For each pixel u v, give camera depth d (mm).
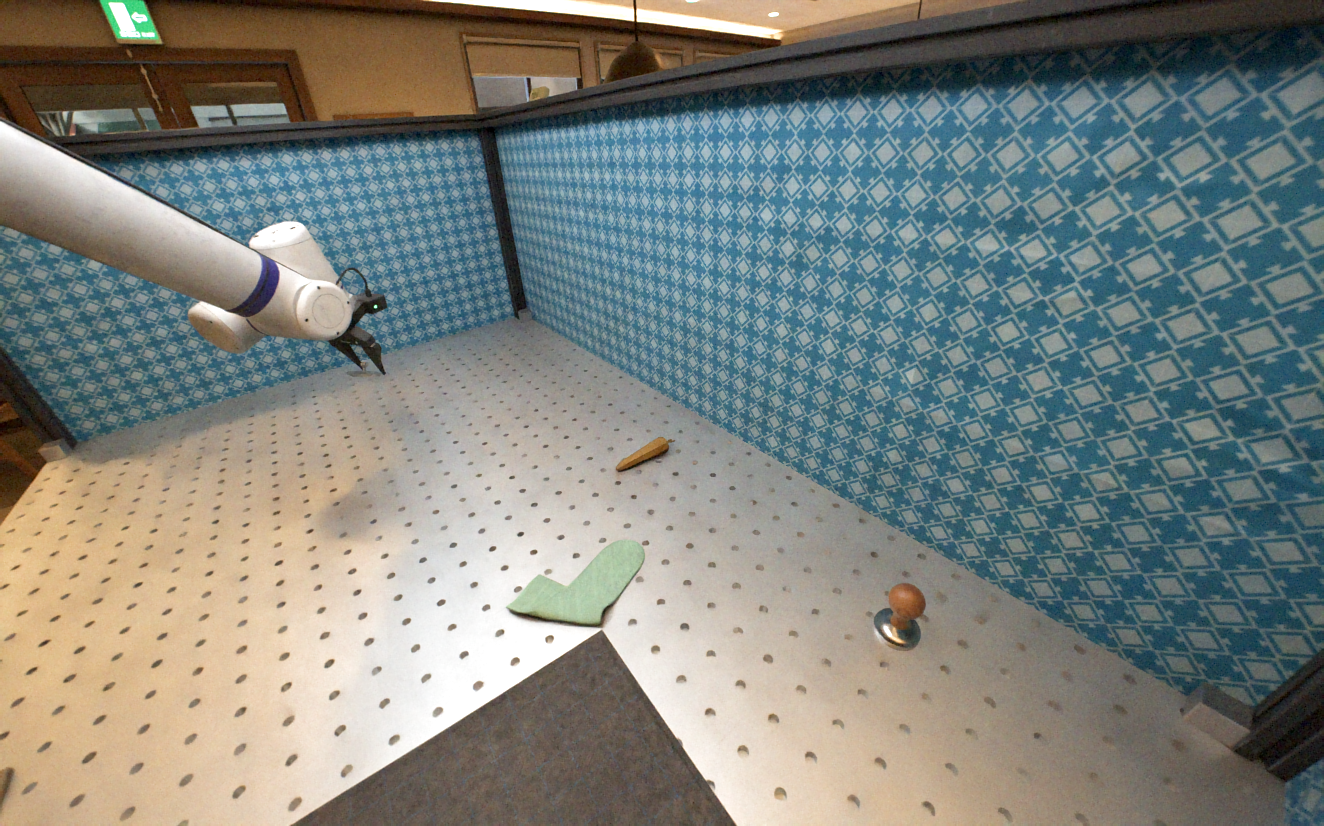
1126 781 427
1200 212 369
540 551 737
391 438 1046
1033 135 440
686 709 518
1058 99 415
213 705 533
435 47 3659
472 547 749
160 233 527
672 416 1074
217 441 1067
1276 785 412
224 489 905
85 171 468
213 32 2857
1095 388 469
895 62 479
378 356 1016
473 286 1593
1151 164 382
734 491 841
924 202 542
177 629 625
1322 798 364
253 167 1125
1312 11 275
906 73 508
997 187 479
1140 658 514
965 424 594
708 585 667
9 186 414
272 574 710
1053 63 409
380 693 544
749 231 771
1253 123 331
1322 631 388
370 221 1331
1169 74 356
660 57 1663
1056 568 559
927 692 516
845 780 448
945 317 569
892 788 439
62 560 746
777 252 741
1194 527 439
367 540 770
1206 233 370
